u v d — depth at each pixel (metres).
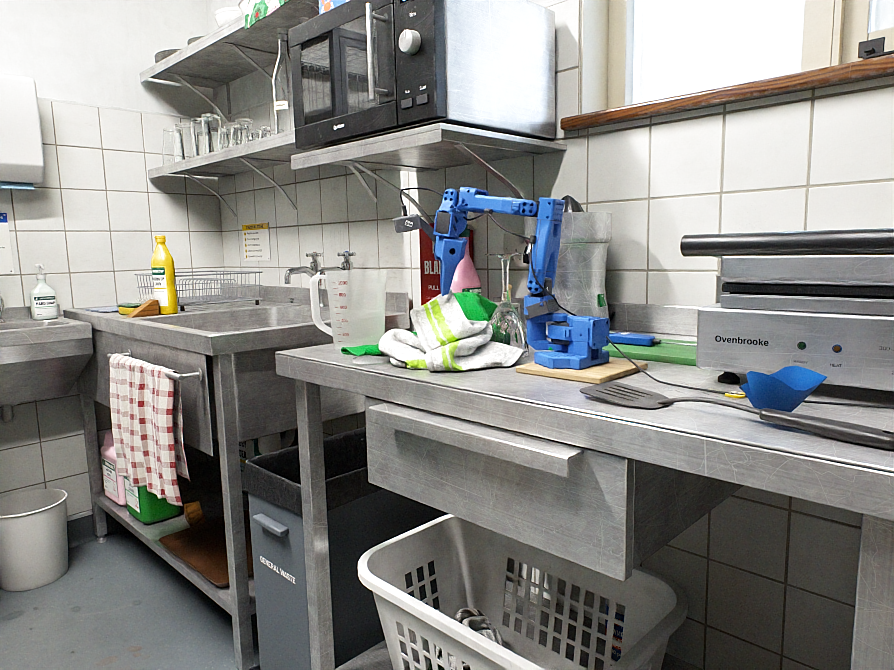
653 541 0.768
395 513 1.501
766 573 1.253
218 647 1.754
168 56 2.281
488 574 1.454
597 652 1.383
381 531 1.474
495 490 0.841
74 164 2.294
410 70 1.215
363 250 2.038
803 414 0.621
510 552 1.416
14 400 2.045
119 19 2.367
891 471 0.517
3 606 1.986
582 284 1.264
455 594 1.450
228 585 1.686
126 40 2.390
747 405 0.725
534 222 1.273
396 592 1.144
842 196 1.087
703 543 1.339
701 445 0.628
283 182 2.325
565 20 1.426
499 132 1.356
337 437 1.680
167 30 2.492
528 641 1.374
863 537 0.565
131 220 2.448
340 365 1.050
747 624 1.292
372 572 1.277
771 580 1.249
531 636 1.445
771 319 0.776
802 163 1.125
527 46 1.353
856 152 1.067
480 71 1.256
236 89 2.499
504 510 0.834
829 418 0.665
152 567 2.212
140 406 1.635
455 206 0.998
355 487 1.398
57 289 2.289
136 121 2.432
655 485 0.759
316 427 1.223
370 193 1.951
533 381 0.881
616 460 0.705
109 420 2.451
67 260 2.305
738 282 0.825
